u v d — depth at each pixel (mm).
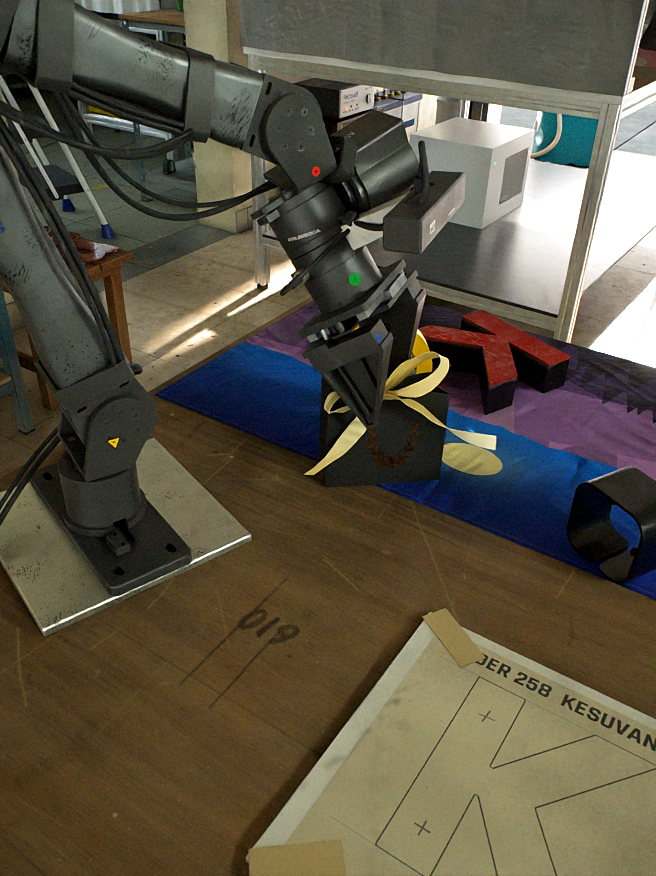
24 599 615
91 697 550
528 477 775
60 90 474
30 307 534
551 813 480
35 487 723
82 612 605
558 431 845
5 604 621
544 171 3801
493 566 669
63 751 514
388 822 473
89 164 4587
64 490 653
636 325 2923
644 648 597
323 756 510
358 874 447
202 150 3546
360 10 2322
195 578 650
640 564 630
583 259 2304
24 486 679
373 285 653
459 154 2992
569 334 2453
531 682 562
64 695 551
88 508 650
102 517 656
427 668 571
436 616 613
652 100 2317
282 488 753
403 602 632
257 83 544
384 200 653
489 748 517
